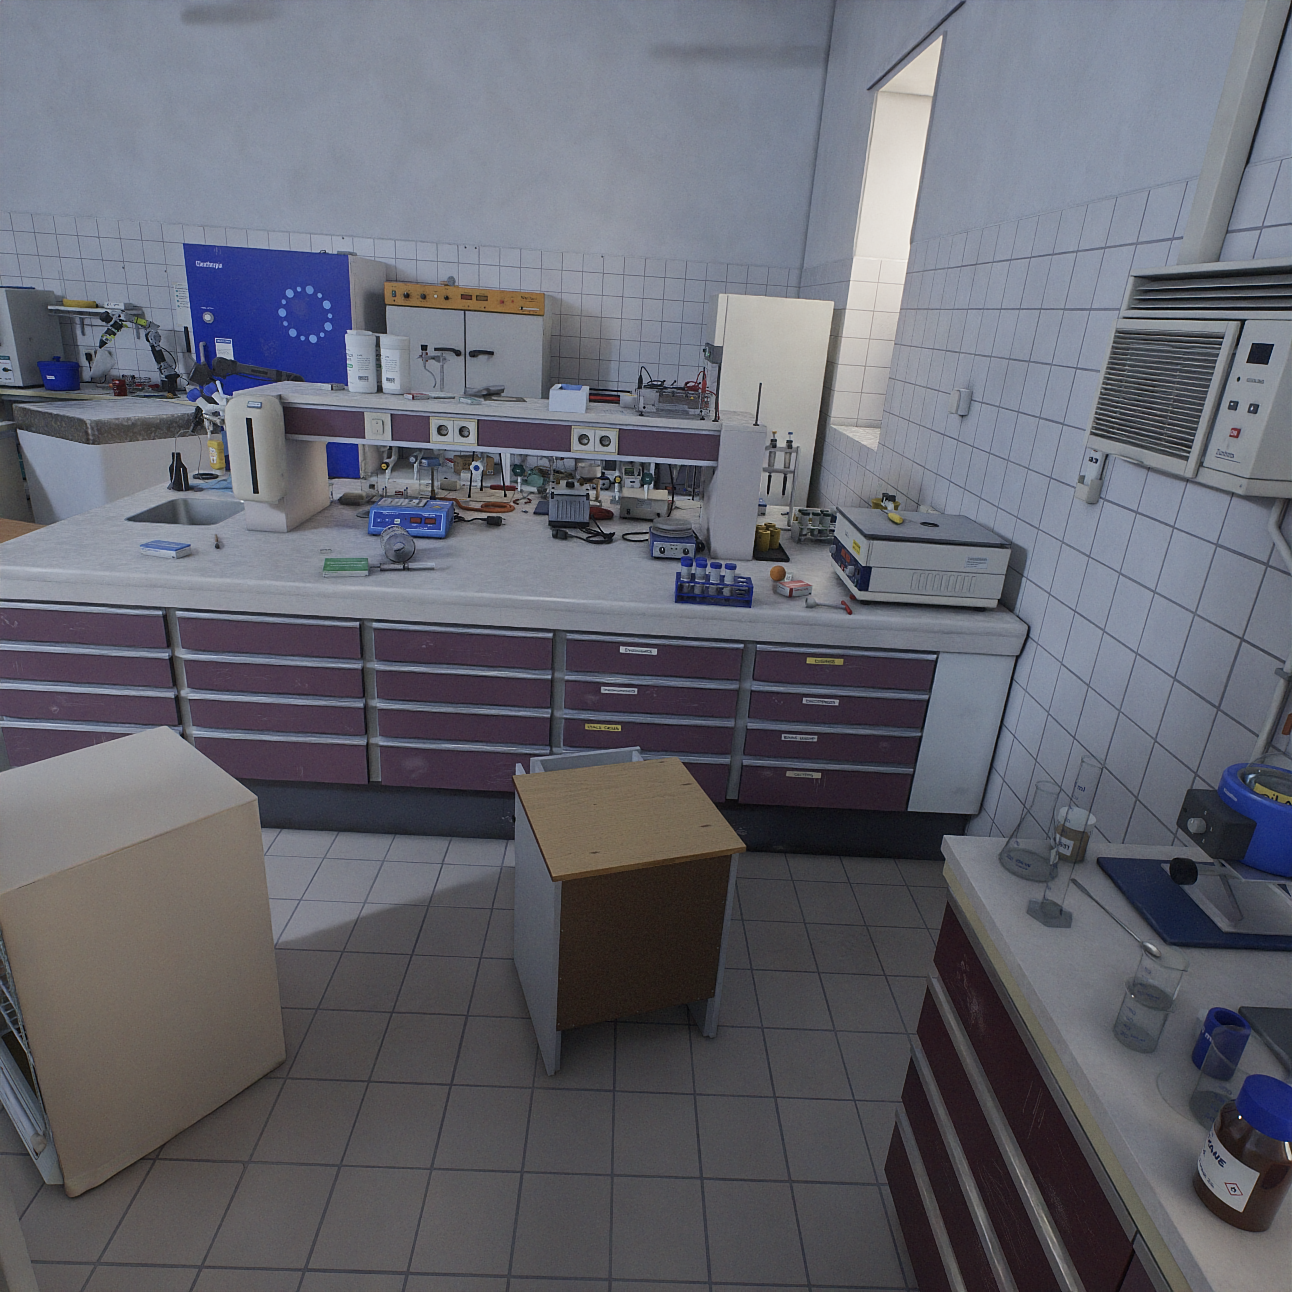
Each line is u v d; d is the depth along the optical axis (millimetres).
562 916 1866
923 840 2913
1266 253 1670
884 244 4801
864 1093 2033
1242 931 1231
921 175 3732
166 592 2455
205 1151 1791
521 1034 2131
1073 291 2393
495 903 2586
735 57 5805
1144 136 2111
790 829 2891
